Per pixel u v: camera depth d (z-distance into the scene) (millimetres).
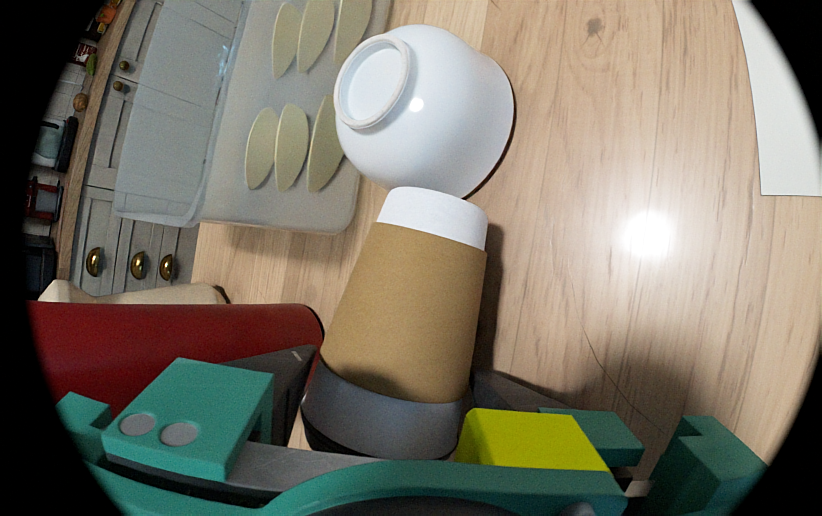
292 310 209
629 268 129
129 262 1146
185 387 66
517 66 163
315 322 213
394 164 145
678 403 114
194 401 63
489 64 153
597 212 137
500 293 156
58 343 106
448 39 137
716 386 108
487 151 154
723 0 114
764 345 101
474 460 56
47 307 113
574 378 135
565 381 137
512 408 101
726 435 74
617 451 74
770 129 105
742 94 111
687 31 123
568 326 139
